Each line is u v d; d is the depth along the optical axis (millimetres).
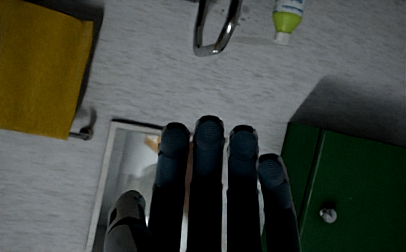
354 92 1023
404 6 1039
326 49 979
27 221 801
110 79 818
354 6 989
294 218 183
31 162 789
